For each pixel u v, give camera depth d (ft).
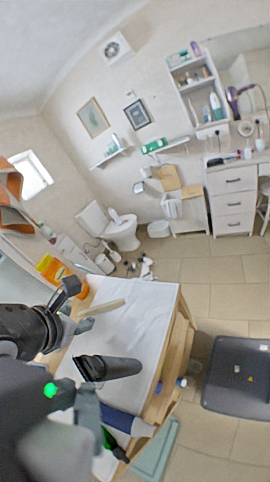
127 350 0.803
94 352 0.876
